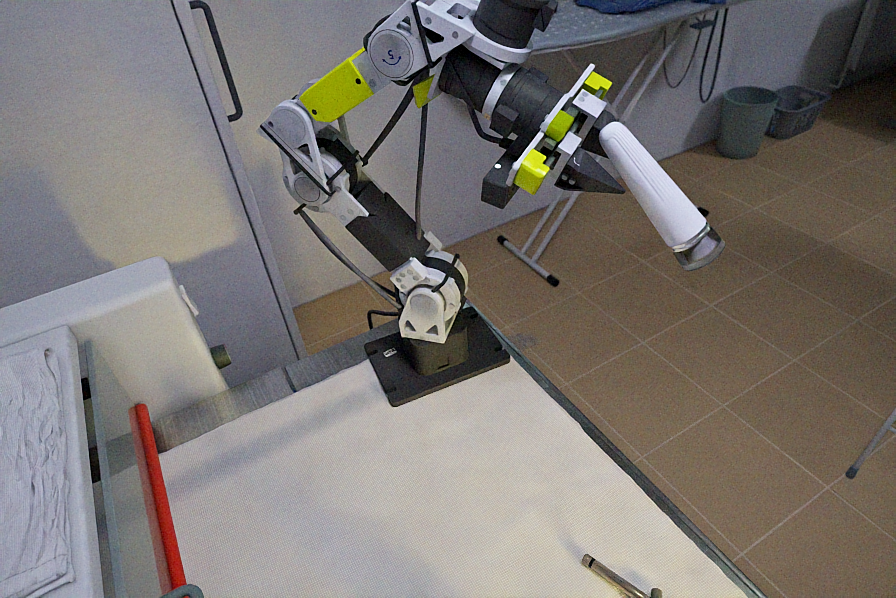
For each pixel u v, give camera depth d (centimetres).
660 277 223.5
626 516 62.8
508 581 58.3
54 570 42.0
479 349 82.5
